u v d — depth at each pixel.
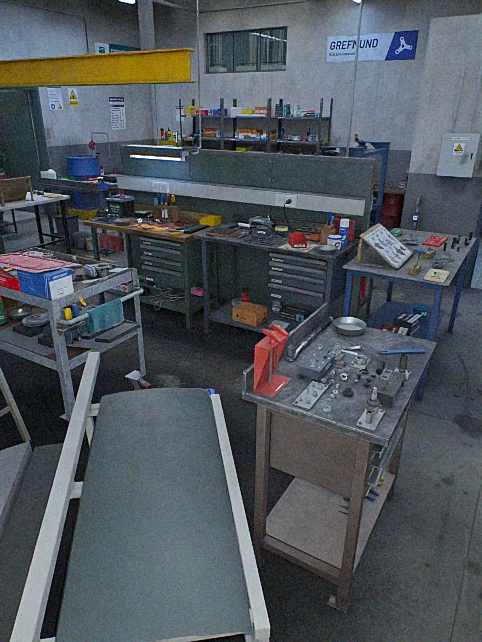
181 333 4.268
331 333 2.191
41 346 2.937
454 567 2.104
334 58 8.137
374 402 1.547
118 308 2.792
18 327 3.117
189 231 4.045
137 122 10.127
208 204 4.420
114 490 1.626
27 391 3.386
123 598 1.266
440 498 2.476
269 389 1.749
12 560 1.369
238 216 4.278
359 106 8.202
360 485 1.647
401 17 7.433
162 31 9.624
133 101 9.903
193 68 9.557
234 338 4.181
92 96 9.002
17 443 2.863
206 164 4.281
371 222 6.703
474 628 1.857
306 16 8.137
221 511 1.560
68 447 1.756
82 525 1.504
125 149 4.419
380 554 2.164
